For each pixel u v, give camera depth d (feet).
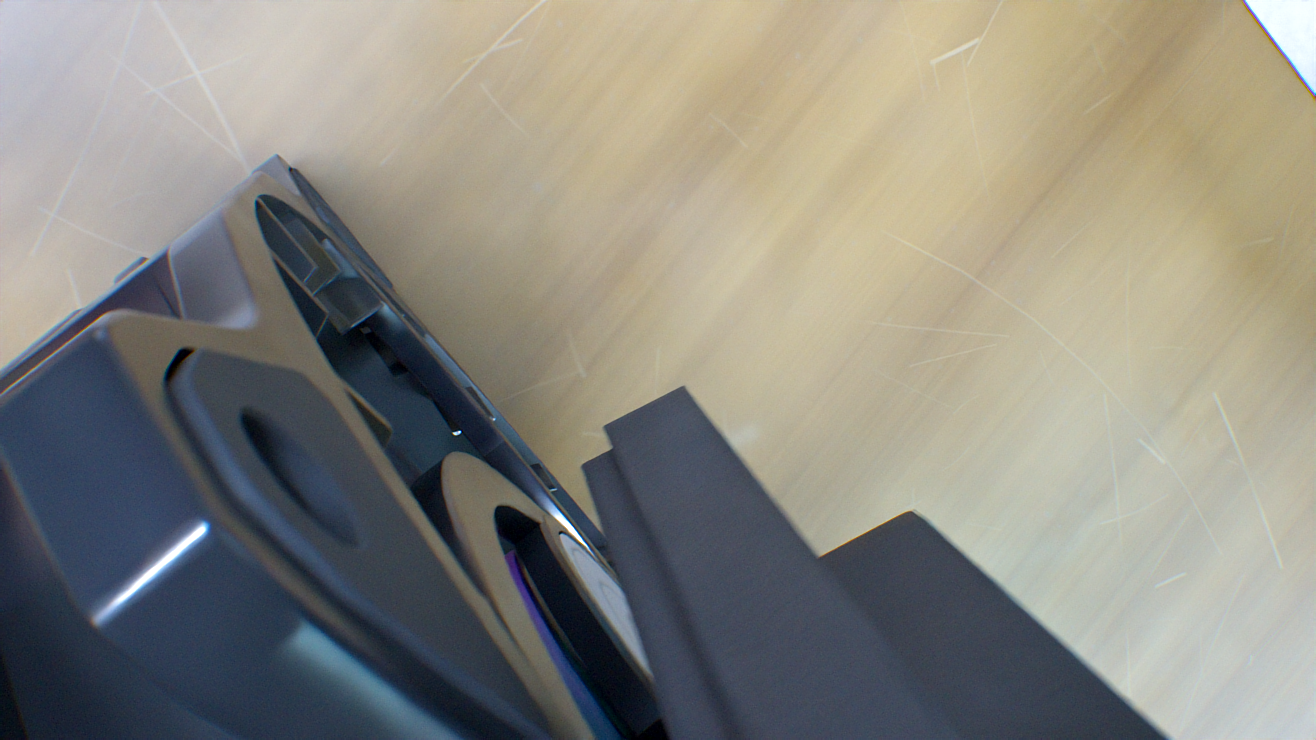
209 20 0.425
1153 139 0.570
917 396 0.564
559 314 0.496
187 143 0.433
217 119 0.434
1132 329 0.595
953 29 0.521
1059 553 0.617
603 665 0.269
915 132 0.528
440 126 0.460
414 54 0.451
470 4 0.453
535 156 0.475
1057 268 0.571
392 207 0.462
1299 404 0.645
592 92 0.476
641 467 0.166
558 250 0.488
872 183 0.527
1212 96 0.575
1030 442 0.593
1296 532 0.670
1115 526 0.625
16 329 0.430
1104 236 0.575
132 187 0.431
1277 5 0.572
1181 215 0.587
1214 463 0.636
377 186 0.459
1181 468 0.630
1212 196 0.590
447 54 0.454
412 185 0.463
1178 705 0.674
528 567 0.298
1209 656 0.672
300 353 0.167
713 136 0.498
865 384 0.553
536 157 0.476
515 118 0.469
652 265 0.503
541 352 0.497
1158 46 0.558
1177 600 0.653
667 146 0.492
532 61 0.466
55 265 0.429
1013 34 0.531
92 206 0.428
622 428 0.186
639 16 0.475
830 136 0.515
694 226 0.505
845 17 0.503
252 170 0.442
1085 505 0.615
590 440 0.515
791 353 0.536
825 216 0.524
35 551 0.177
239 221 0.209
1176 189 0.582
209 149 0.436
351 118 0.449
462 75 0.458
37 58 0.411
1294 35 0.580
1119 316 0.591
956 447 0.579
